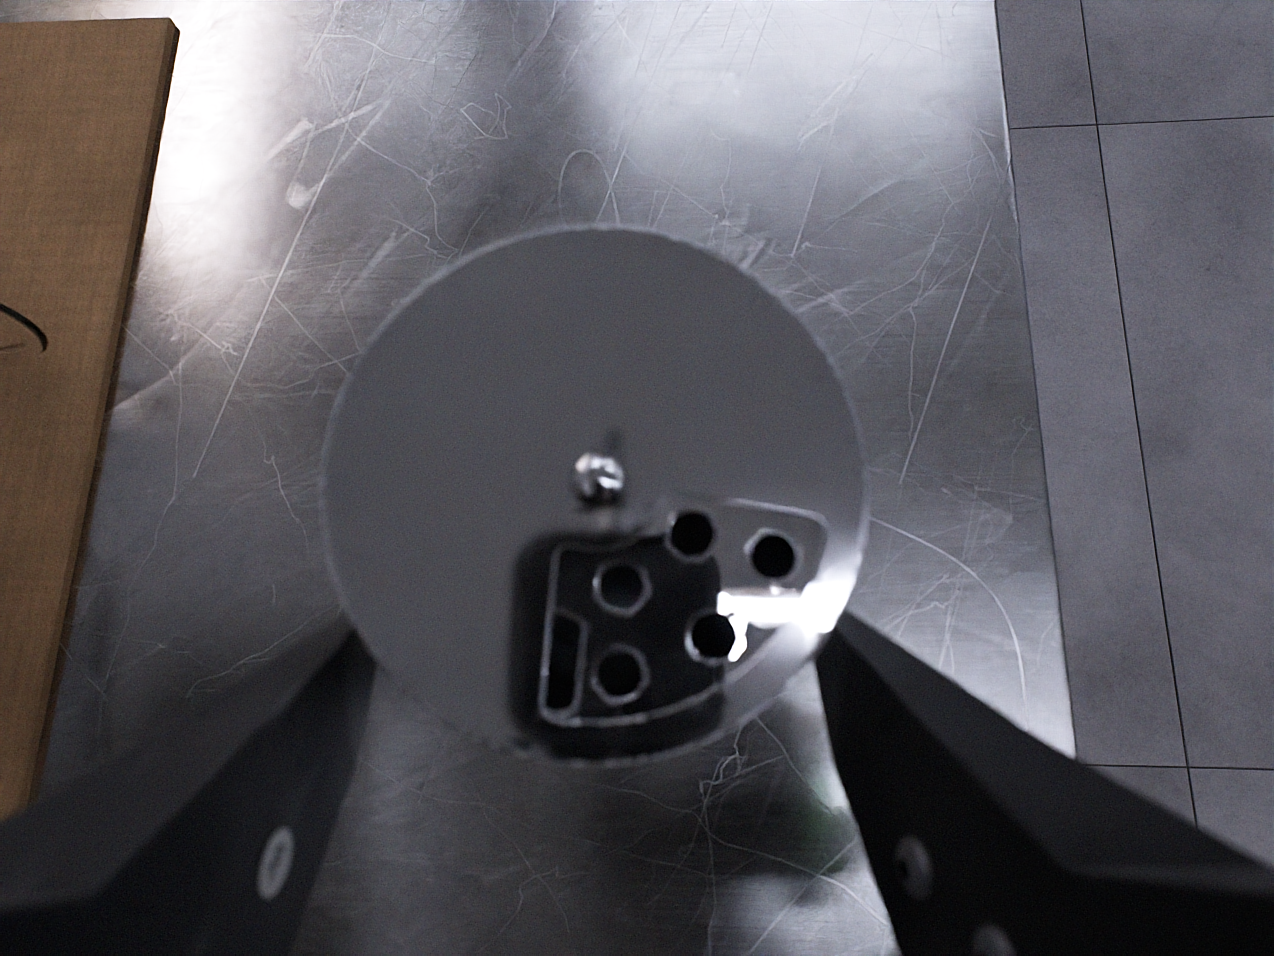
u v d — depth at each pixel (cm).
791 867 27.3
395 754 29.1
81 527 32.1
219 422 32.8
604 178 34.4
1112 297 126.8
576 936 27.3
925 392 31.1
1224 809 108.1
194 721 9.0
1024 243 130.1
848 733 11.2
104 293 34.2
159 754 8.5
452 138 35.4
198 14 38.0
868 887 27.0
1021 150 134.2
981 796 8.3
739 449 10.1
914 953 9.8
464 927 27.6
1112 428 121.7
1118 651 113.9
